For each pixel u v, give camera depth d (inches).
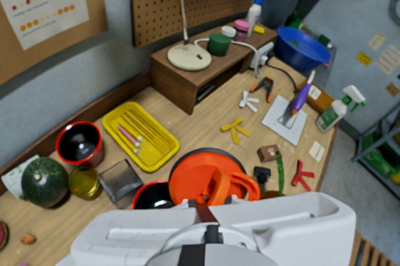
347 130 76.35
